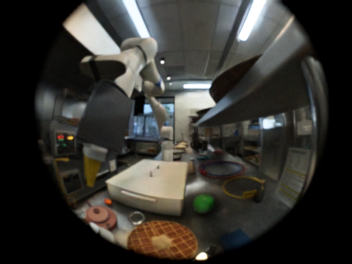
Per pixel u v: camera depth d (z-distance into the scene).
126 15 0.964
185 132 4.100
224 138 3.225
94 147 0.079
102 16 0.794
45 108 0.767
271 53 0.066
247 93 0.136
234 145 3.852
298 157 0.168
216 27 1.325
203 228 0.156
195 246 0.084
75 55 1.085
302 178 0.109
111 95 0.112
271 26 0.890
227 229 0.132
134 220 0.169
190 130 4.101
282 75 0.067
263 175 0.400
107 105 0.105
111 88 0.113
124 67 0.108
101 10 0.669
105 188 1.157
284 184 0.179
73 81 1.462
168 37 1.630
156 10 0.997
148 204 0.234
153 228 0.146
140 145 4.086
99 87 0.098
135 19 1.031
